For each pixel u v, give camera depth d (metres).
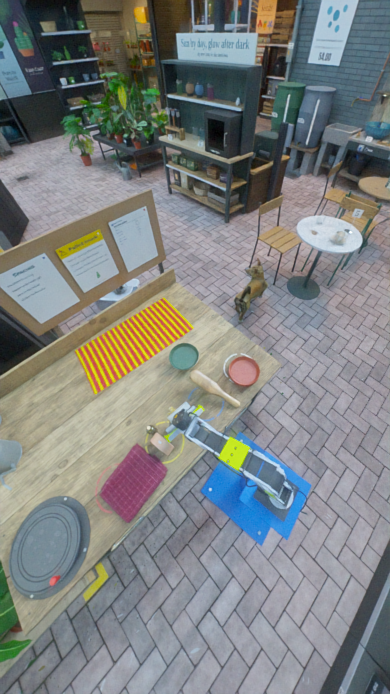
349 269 2.778
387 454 1.612
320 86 3.530
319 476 1.546
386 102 3.304
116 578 1.258
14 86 5.137
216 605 1.194
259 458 0.581
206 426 0.724
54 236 0.849
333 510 1.436
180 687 1.030
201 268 2.800
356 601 1.190
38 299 0.949
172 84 2.910
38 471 0.907
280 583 1.241
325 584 1.234
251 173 3.051
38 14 4.711
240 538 1.363
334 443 1.666
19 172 4.789
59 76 5.545
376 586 1.182
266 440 1.689
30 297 0.919
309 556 1.307
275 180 3.307
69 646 1.105
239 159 2.737
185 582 1.250
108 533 0.794
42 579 0.697
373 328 2.263
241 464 0.592
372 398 1.855
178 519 1.421
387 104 3.310
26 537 0.758
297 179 4.291
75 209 3.733
